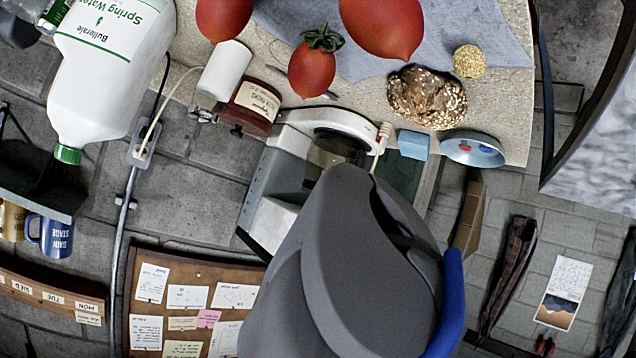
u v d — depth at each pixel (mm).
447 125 258
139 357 428
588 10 343
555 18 514
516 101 194
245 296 659
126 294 413
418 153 436
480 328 978
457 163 1551
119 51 180
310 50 222
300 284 66
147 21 193
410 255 81
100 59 168
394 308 58
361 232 80
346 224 80
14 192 163
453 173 1553
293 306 58
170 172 491
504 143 291
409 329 53
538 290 869
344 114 421
